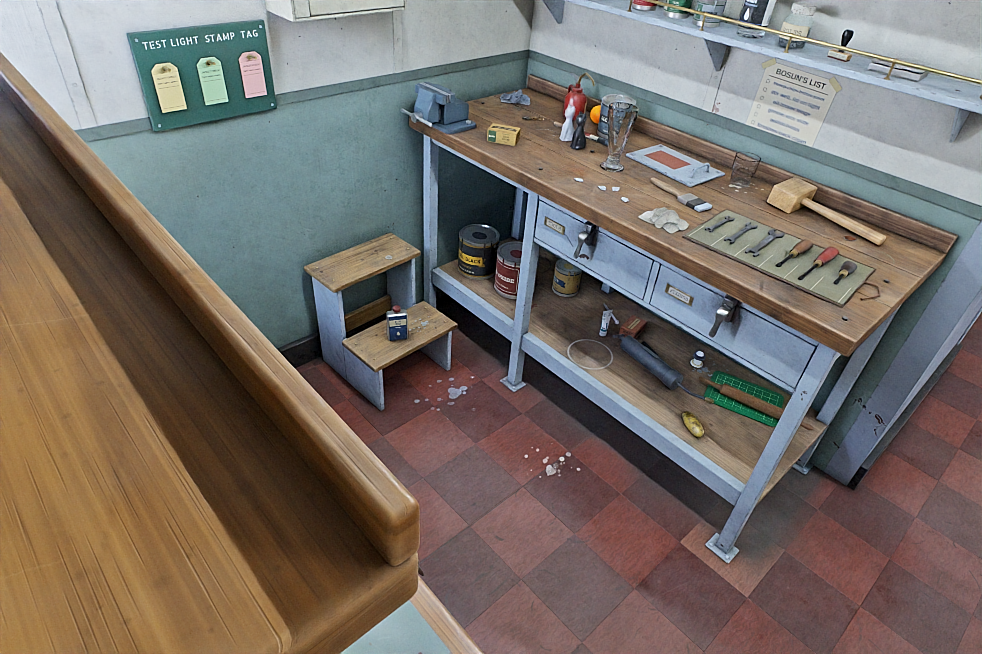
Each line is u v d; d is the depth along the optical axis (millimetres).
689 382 2113
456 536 1833
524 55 2383
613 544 1848
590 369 2131
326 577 124
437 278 2485
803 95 1719
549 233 1889
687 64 1937
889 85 1418
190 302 172
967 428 2348
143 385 163
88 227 222
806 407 1456
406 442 2104
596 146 2009
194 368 169
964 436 2313
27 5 1326
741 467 1831
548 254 2715
